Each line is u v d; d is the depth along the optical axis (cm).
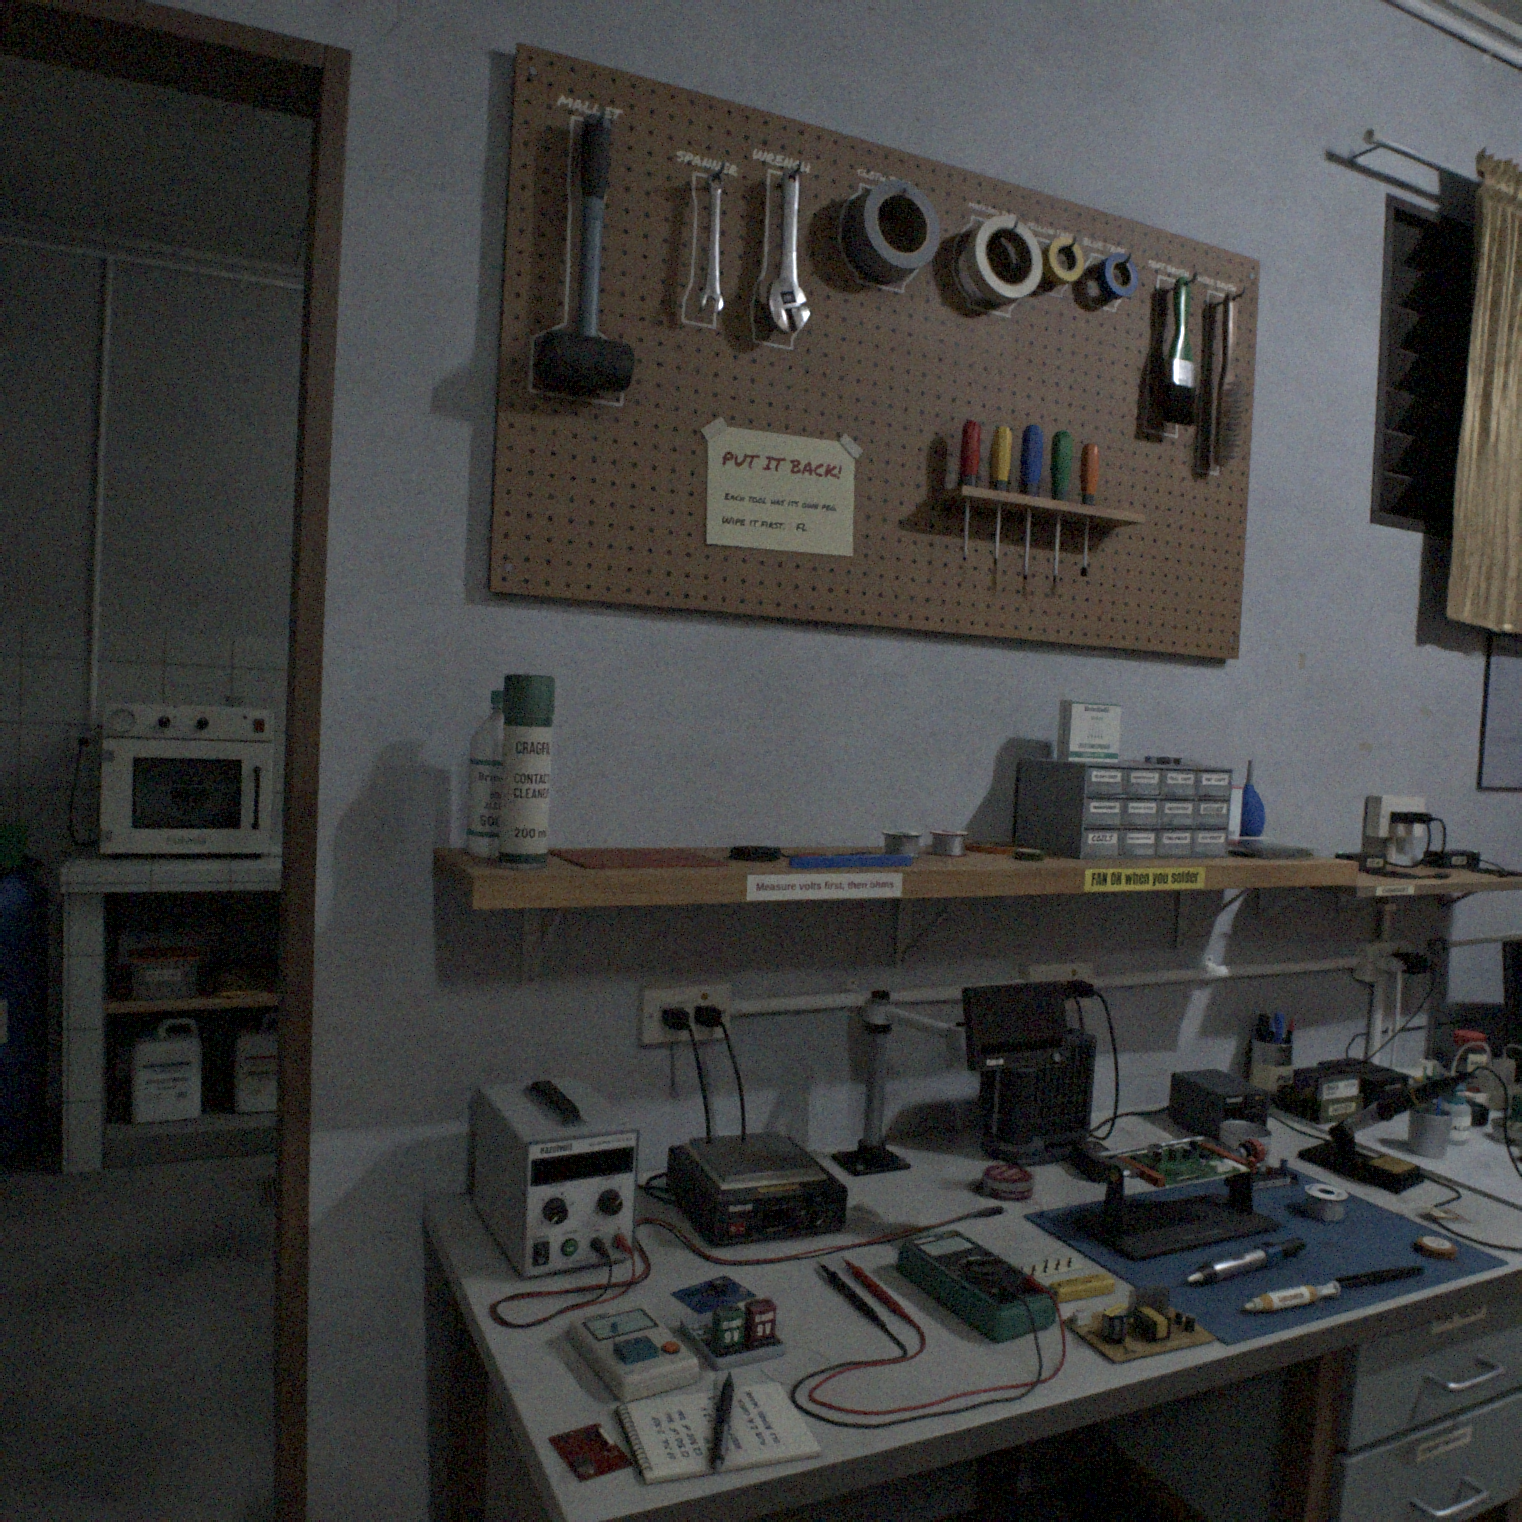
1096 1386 104.9
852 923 161.9
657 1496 87.1
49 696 351.9
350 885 133.4
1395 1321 121.6
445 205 132.9
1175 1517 170.9
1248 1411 131.8
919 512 160.0
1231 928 193.1
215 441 367.4
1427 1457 129.8
